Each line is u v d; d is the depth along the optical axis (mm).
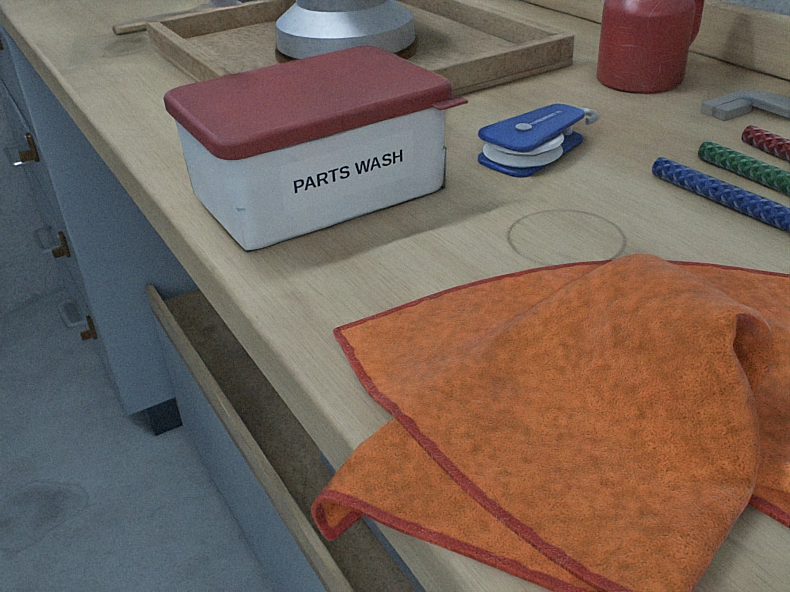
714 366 318
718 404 317
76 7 1057
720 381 317
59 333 1982
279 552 1179
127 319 1493
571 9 906
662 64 681
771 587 285
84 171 1320
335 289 460
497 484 324
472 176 576
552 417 354
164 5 1044
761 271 451
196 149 506
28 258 2057
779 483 315
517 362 378
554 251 484
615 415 346
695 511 301
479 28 860
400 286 460
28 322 2029
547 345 381
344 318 436
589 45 819
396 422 353
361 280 467
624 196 540
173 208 555
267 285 467
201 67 742
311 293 458
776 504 312
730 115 639
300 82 525
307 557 1015
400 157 520
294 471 1129
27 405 1759
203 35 895
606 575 284
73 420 1711
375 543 1018
